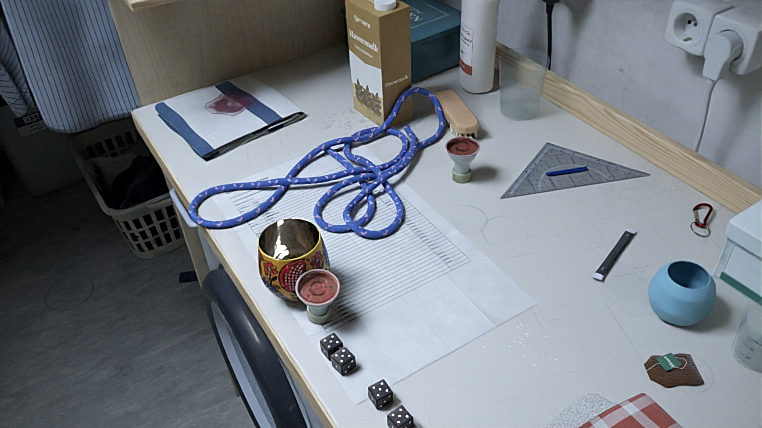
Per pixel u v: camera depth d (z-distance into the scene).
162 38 1.128
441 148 1.032
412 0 1.248
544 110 1.101
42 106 1.161
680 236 0.857
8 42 1.099
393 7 0.966
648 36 0.977
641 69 1.011
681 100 0.969
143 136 1.140
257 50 1.236
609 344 0.732
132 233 2.081
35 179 2.423
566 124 1.066
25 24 1.069
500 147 1.026
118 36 1.179
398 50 1.006
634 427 0.527
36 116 2.296
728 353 0.715
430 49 1.166
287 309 0.793
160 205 2.006
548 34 1.083
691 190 0.926
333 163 1.014
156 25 1.110
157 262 2.171
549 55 1.110
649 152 0.973
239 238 0.895
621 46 1.027
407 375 0.712
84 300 2.057
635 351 0.723
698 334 0.736
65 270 2.163
